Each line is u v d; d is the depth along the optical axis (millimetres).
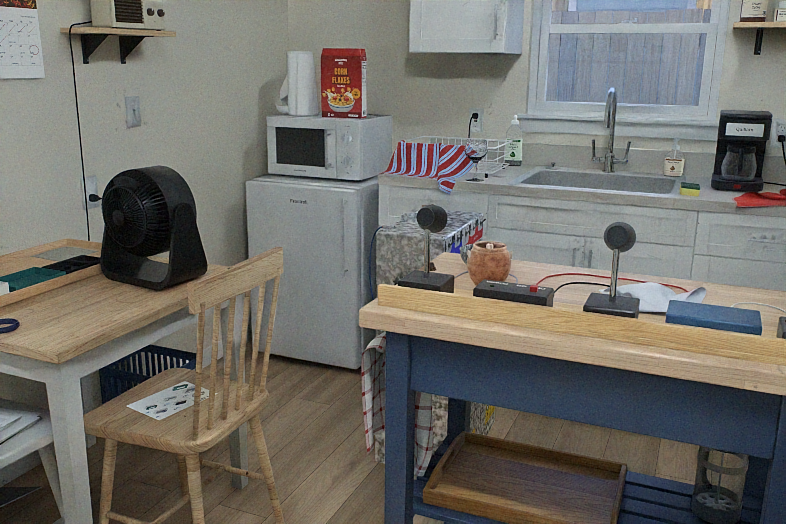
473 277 1575
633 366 1265
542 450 1788
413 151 3089
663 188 3077
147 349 2956
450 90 3487
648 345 1284
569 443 2765
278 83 3714
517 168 3292
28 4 2331
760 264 2565
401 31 3512
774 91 2965
